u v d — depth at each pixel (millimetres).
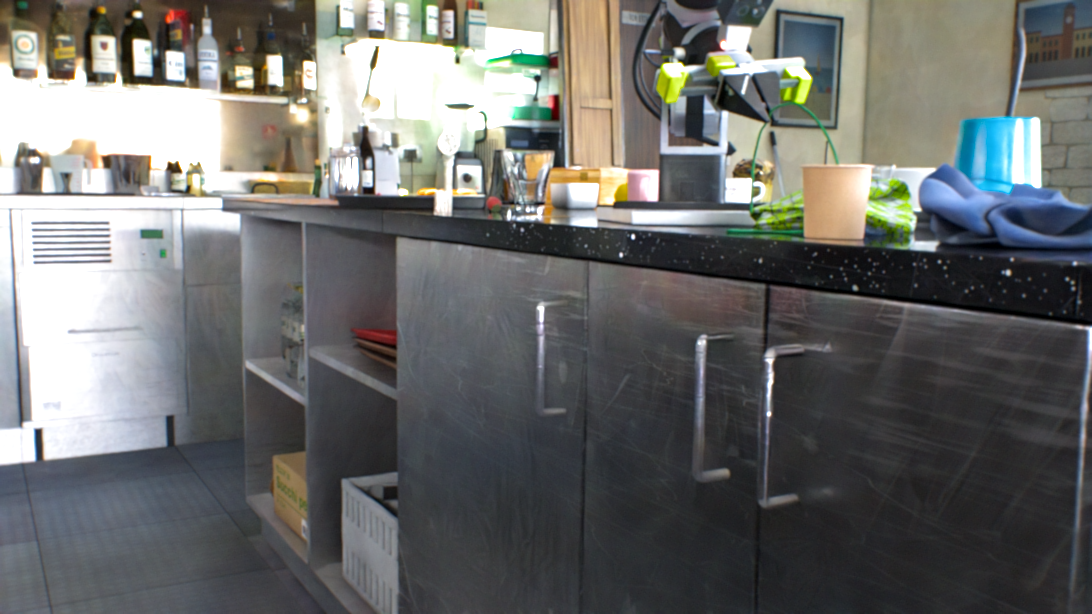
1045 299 642
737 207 1185
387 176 4218
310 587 2439
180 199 3636
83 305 3525
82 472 3447
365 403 2308
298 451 2865
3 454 3534
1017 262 657
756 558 930
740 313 927
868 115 6078
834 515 837
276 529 2541
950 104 5574
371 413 2318
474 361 1430
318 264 2219
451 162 1648
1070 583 659
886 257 750
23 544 2762
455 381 1491
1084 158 4921
